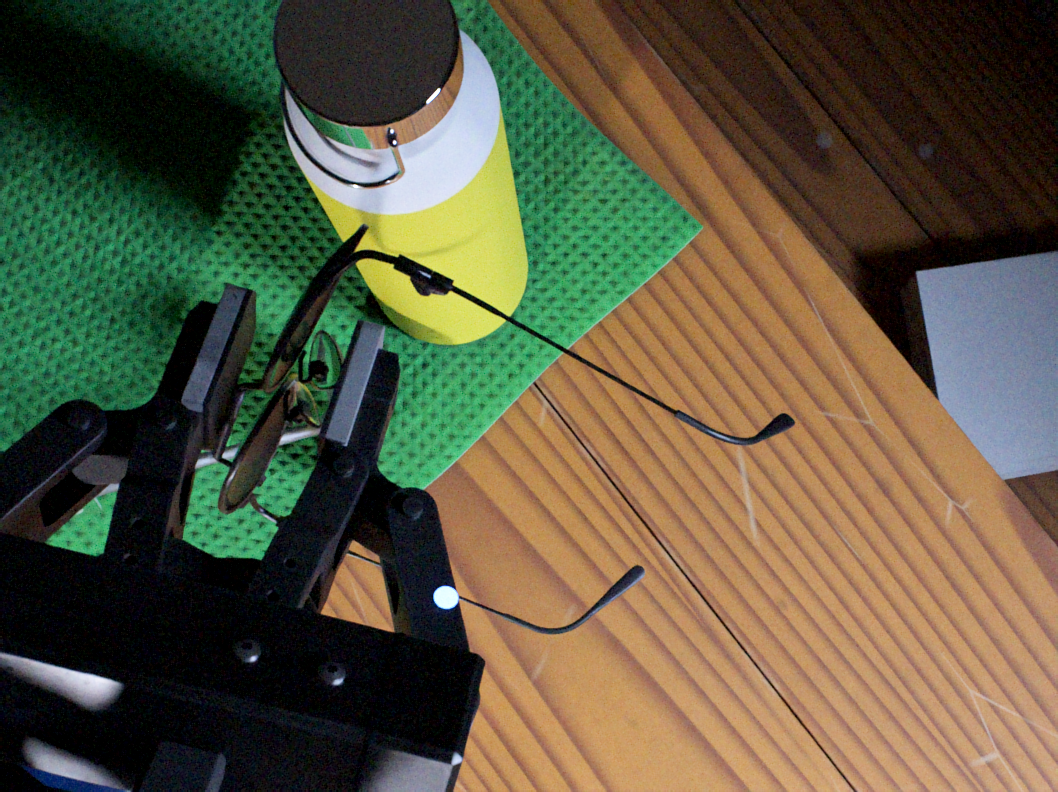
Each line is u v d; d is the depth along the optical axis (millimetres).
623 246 628
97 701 251
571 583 615
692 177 634
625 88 638
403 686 260
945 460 622
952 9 947
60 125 632
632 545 617
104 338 622
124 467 364
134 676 247
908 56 944
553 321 624
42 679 248
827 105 940
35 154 630
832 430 623
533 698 610
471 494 619
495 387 621
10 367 620
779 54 946
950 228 932
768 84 941
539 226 629
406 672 263
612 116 636
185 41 636
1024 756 610
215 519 614
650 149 635
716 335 627
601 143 632
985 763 609
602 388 624
